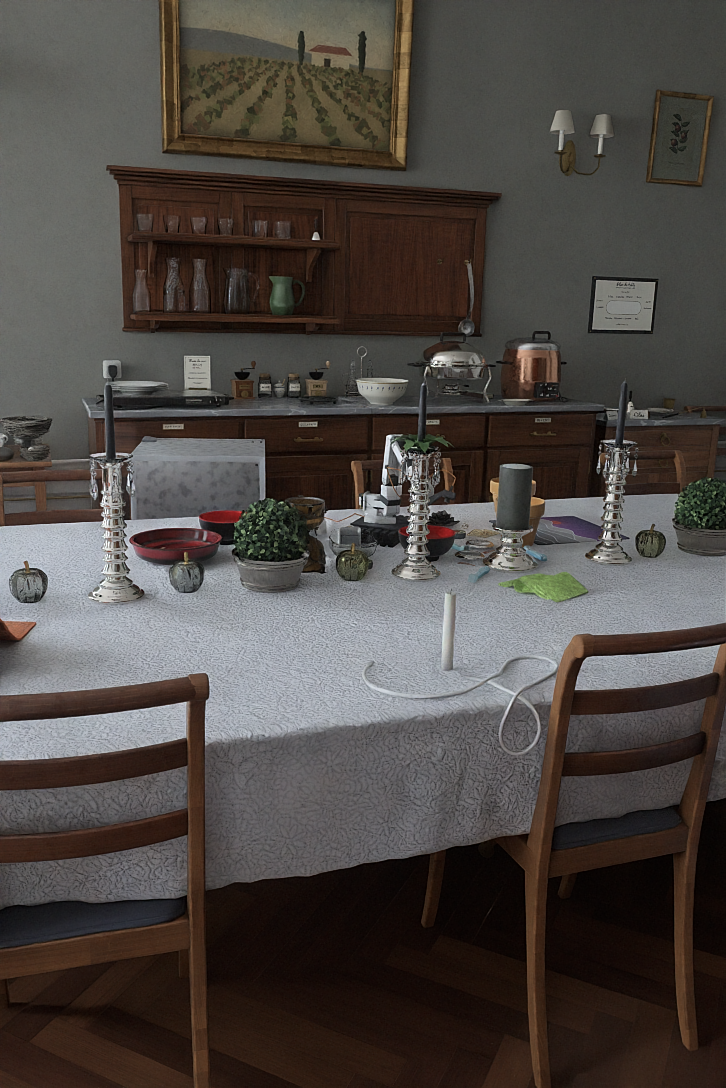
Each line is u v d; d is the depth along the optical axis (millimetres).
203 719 1340
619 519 2478
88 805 1383
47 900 1439
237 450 3467
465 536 2732
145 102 4096
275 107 4262
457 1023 1863
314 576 2306
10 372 4179
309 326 4492
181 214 4245
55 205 4077
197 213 4266
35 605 2033
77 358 4259
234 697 1579
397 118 4445
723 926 2180
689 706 1724
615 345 5172
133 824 1362
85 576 2256
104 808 1390
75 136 4038
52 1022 1839
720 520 2555
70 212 4103
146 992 1926
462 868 2381
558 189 4837
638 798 1754
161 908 1459
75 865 1416
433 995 1938
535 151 4745
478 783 1608
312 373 4521
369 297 4629
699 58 4922
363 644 1849
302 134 4334
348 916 2182
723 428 5391
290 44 4209
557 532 2816
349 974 1992
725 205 5188
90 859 1420
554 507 3180
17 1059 1748
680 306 5249
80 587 2168
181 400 3957
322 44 4254
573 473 4627
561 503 3244
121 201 4146
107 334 4277
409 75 4379
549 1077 1708
